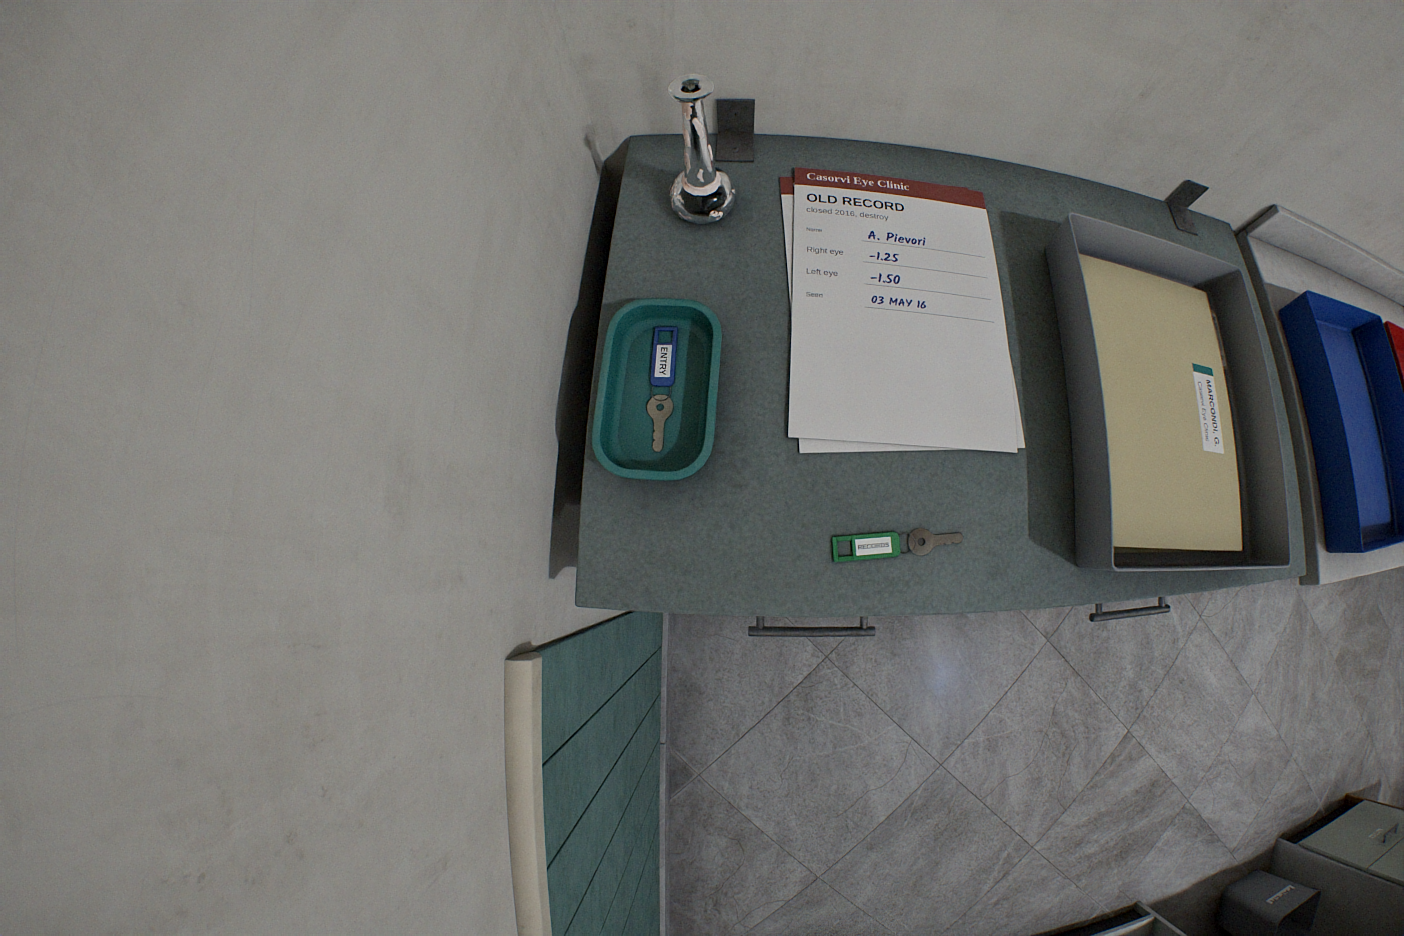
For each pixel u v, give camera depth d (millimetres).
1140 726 1165
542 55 335
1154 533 393
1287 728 1116
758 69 419
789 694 1220
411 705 227
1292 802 1042
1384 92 199
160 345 94
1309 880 784
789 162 494
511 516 371
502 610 351
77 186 55
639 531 415
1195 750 1133
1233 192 442
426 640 249
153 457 94
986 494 419
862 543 408
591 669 558
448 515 280
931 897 1080
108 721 67
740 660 1239
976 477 422
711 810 1153
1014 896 1066
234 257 118
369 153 177
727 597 403
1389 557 389
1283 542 352
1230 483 402
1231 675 1179
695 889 1101
